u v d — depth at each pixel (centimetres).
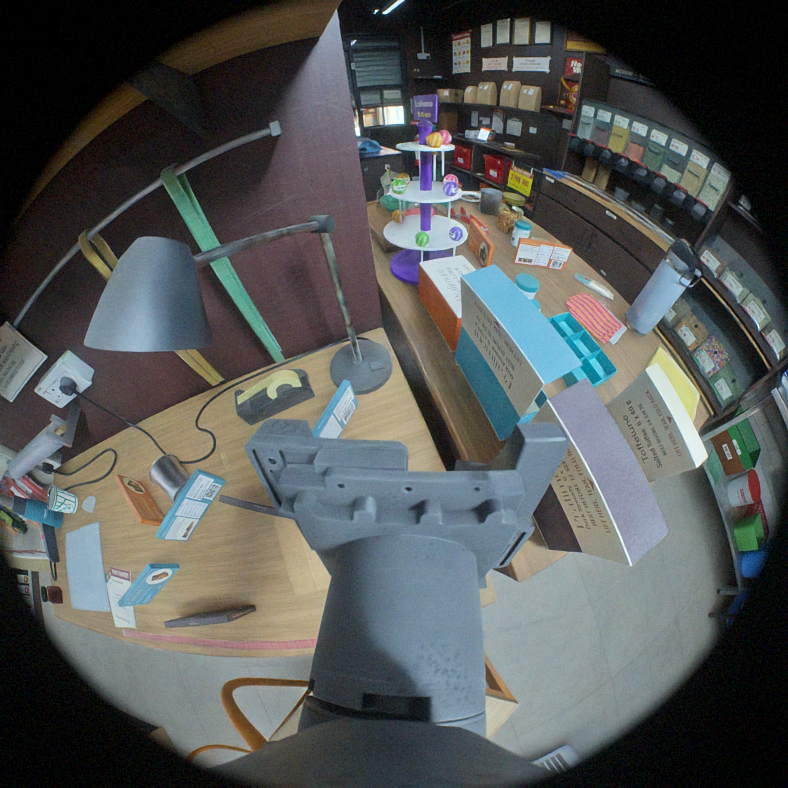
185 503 33.9
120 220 18.1
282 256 35.3
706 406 75.8
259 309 42.0
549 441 8.0
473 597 6.4
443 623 5.2
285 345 52.0
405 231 49.1
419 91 195.5
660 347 41.0
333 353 53.7
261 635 28.4
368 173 152.2
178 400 52.1
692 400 33.3
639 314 40.1
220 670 72.8
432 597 5.8
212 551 35.5
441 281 41.9
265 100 15.1
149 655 68.7
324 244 26.7
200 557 34.9
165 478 36.0
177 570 33.1
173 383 47.2
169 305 10.0
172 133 13.4
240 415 42.8
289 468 8.4
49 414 31.8
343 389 39.5
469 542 7.6
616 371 37.0
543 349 22.0
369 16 85.0
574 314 46.9
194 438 46.9
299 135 20.6
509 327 23.9
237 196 24.6
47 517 30.2
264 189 25.3
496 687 27.5
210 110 13.4
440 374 43.1
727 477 68.4
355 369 48.4
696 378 81.3
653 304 35.5
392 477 7.0
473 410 39.5
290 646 27.6
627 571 81.1
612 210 94.5
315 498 7.8
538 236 65.7
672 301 31.5
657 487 98.2
